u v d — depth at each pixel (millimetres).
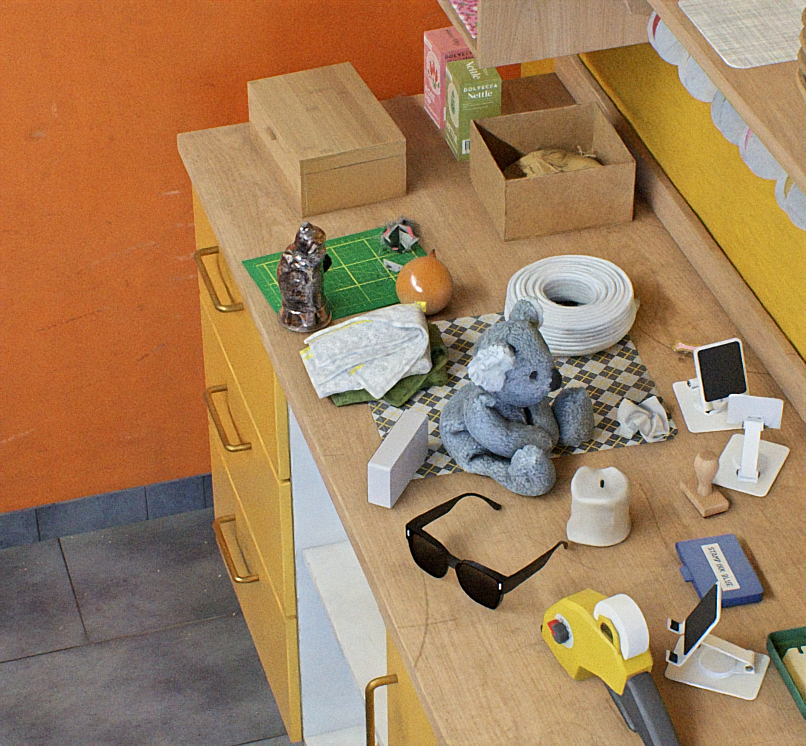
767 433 3002
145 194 3879
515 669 2669
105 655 3991
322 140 3386
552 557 2819
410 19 3834
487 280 3276
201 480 4250
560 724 2601
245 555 3792
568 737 2585
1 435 4073
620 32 3186
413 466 2929
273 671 3732
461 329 3181
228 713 3880
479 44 3134
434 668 2672
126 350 4047
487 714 2614
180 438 4190
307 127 3415
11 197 3809
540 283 3165
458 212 3412
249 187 3470
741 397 2898
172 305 4021
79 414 4096
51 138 3768
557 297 3203
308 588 3508
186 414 4163
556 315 3106
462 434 2935
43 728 3857
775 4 2658
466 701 2630
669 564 2807
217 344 3680
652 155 3427
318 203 3398
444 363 3071
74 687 3931
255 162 3524
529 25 3138
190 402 4151
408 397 3047
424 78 3613
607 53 3532
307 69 3832
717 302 3229
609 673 2563
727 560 2789
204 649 4000
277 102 3471
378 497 2882
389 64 3872
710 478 2860
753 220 3109
